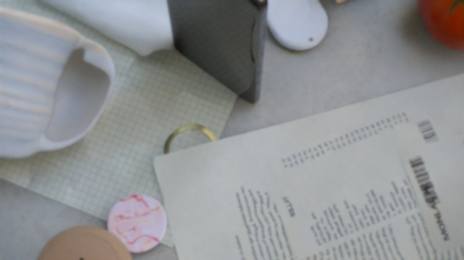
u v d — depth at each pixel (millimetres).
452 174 572
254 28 467
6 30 503
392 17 611
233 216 568
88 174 579
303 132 585
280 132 585
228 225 566
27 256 563
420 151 577
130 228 560
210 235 564
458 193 568
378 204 568
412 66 599
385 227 563
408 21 609
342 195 570
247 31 477
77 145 585
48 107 539
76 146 585
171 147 584
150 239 557
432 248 558
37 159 583
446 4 561
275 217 567
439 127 583
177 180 573
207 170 574
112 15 598
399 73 597
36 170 581
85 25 613
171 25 561
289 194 571
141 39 589
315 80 597
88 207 572
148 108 593
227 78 573
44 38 515
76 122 576
